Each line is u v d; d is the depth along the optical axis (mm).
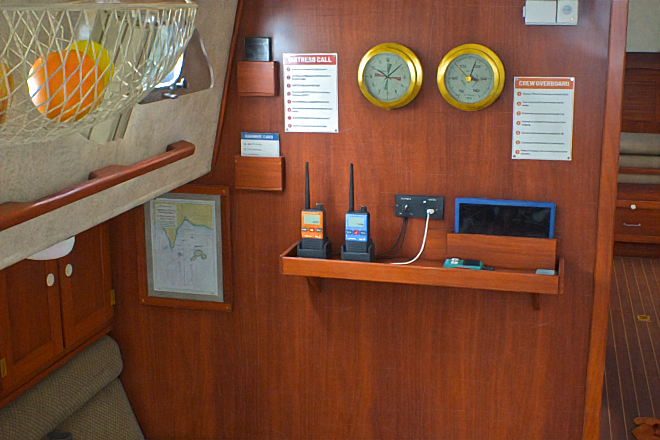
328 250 2415
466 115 2332
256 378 2647
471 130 2337
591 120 2258
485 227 2352
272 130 2469
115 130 1661
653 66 6838
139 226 2610
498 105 2306
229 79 2458
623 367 4397
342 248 2376
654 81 6866
